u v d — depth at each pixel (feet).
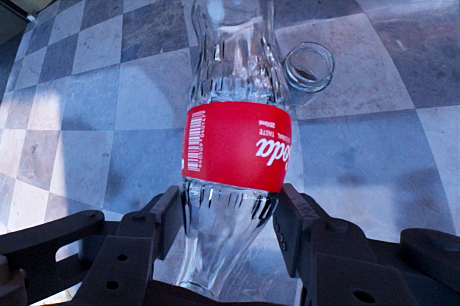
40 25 3.030
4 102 2.888
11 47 12.127
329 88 0.535
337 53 0.524
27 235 0.182
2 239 0.172
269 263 0.488
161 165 1.084
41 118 2.086
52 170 1.694
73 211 1.377
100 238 0.197
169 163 1.054
